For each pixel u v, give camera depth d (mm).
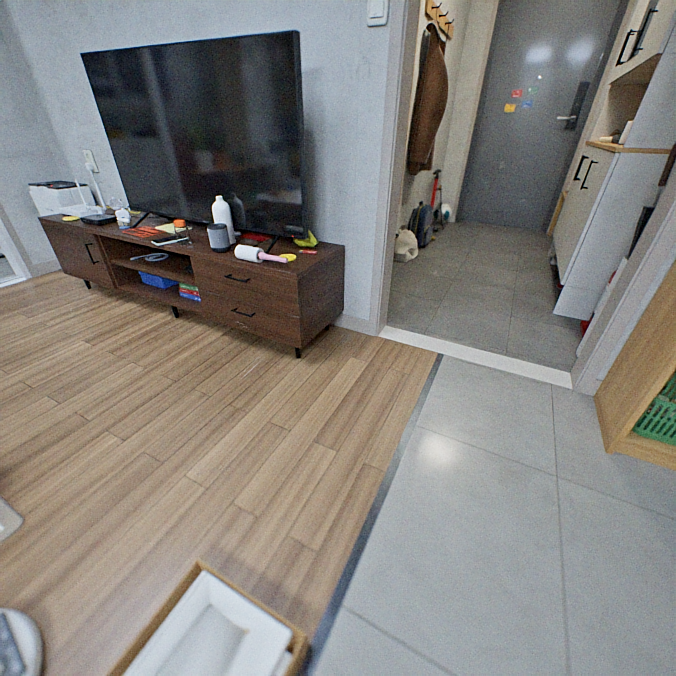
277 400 1282
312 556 820
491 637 695
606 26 2618
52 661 653
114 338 1629
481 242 3107
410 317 1859
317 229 1544
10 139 1980
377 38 1089
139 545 835
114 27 1508
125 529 867
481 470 1034
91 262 1811
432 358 1532
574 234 1853
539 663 662
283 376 1404
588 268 1738
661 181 1166
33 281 2188
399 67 1092
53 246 1917
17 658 622
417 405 1271
